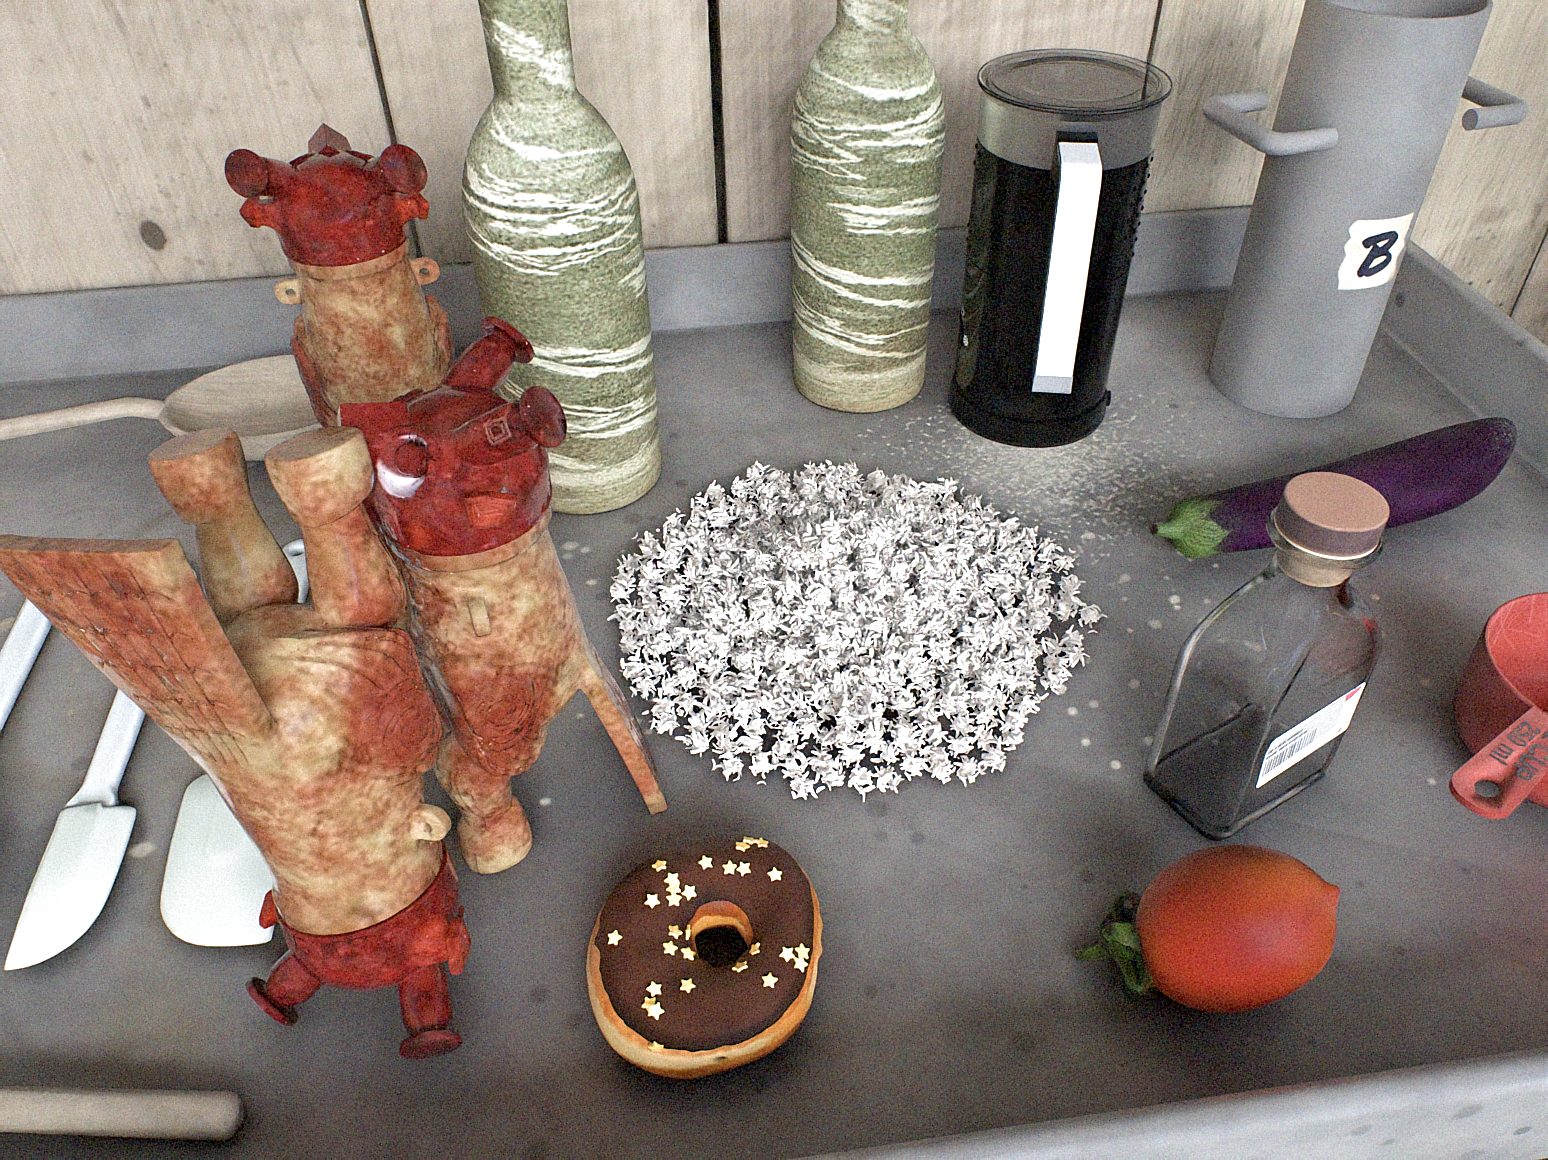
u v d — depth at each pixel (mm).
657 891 444
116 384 789
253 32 707
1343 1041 426
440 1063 424
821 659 550
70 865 475
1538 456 689
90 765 522
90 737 547
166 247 783
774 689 537
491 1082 418
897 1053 424
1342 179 642
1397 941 456
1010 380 691
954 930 463
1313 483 427
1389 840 492
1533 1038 425
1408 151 628
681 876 448
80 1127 395
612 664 579
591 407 625
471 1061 424
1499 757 448
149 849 497
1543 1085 356
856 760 525
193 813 502
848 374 730
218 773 366
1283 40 796
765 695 555
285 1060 426
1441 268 764
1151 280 863
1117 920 449
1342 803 508
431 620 414
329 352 591
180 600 308
